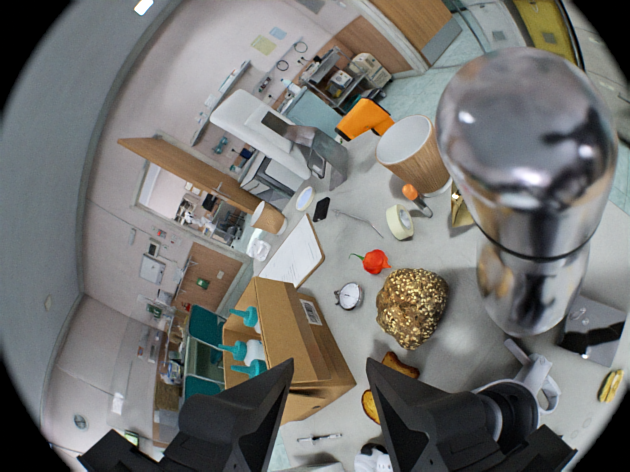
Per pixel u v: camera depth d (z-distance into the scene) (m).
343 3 1.255
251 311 0.336
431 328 0.219
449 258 0.257
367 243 0.401
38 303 0.683
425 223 0.313
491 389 0.112
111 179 1.928
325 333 0.356
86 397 1.028
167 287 3.063
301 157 0.534
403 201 0.370
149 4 0.584
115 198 2.074
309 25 1.827
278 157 0.489
